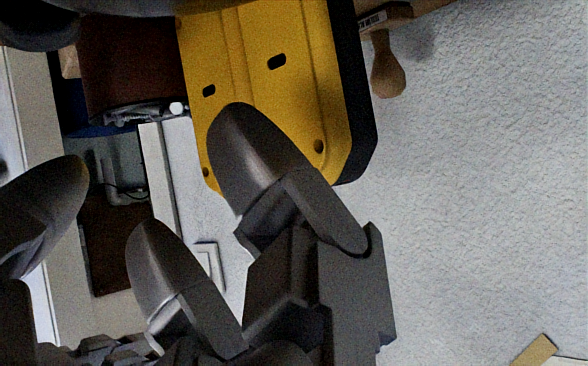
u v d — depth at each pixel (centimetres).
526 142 49.9
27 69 195.0
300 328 12.5
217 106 34.1
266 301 12.6
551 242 49.4
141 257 18.4
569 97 46.4
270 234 16.0
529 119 49.3
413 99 59.0
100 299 273.9
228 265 94.5
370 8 48.9
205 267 98.0
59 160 14.4
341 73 27.9
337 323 11.7
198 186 98.8
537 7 47.4
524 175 50.5
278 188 14.5
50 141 196.9
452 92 55.1
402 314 64.6
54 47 24.4
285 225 15.9
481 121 53.1
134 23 36.0
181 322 18.4
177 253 18.4
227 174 15.4
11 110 195.1
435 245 59.5
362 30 50.3
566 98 46.6
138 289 18.4
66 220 13.7
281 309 12.1
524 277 51.9
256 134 15.2
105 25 36.0
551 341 50.7
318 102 27.7
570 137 46.8
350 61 28.4
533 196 50.1
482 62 52.1
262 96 30.8
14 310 11.1
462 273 57.3
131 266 18.7
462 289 57.5
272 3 29.2
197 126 36.0
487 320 55.7
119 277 278.7
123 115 40.6
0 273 13.1
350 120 27.9
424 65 57.3
